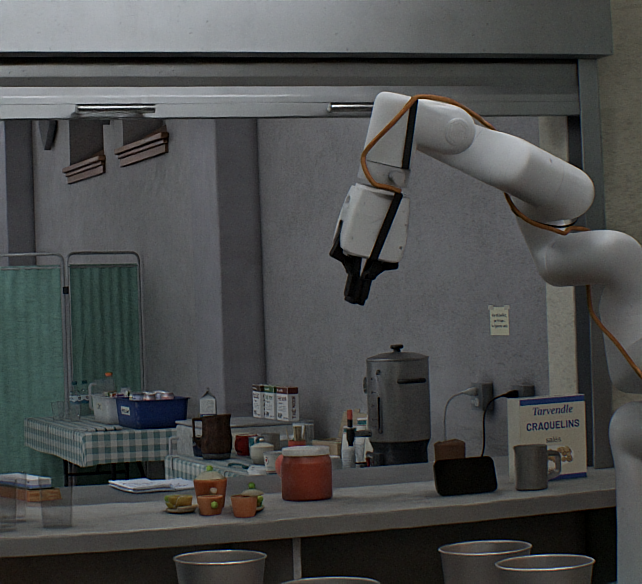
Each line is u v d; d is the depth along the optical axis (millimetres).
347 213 2683
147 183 11012
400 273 7282
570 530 4458
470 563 2410
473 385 6515
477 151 2806
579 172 2808
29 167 14312
